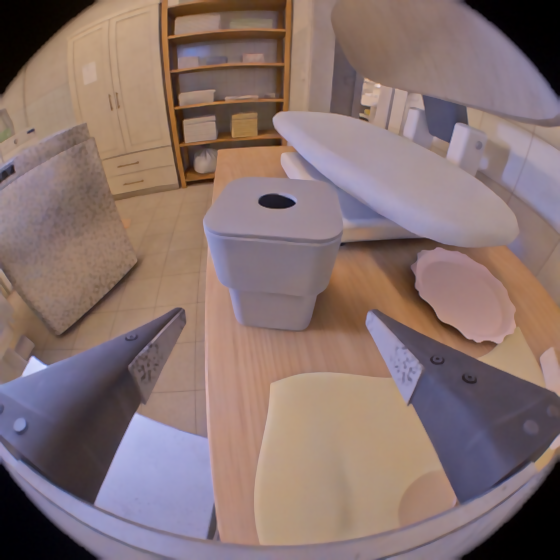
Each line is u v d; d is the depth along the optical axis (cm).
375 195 18.7
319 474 14.6
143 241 169.1
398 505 12.2
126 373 5.5
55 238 85.7
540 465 9.6
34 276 80.1
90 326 112.3
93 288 115.4
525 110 14.4
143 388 6.1
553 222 26.3
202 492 16.3
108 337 108.6
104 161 190.0
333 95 180.2
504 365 19.9
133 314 120.5
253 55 162.4
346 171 21.4
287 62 166.4
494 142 35.9
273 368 21.3
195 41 159.7
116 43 114.4
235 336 23.6
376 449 15.8
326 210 17.6
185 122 194.7
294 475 14.6
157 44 128.6
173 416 84.6
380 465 14.8
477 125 38.8
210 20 128.2
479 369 5.1
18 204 62.3
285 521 12.0
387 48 31.2
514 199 35.0
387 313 25.9
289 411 18.2
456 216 16.0
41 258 81.3
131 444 18.6
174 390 92.9
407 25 21.7
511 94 14.9
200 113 222.0
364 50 38.0
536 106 12.0
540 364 19.1
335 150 26.0
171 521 13.7
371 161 23.8
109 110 158.1
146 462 17.6
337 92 178.4
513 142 30.9
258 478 14.4
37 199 70.6
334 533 11.1
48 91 139.5
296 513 12.4
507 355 20.8
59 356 96.1
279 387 19.7
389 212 18.1
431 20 16.7
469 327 24.1
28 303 81.0
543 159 24.8
